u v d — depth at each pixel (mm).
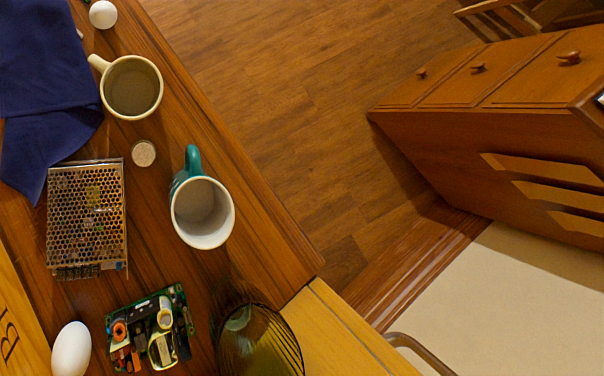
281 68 1398
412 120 1093
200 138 454
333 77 1389
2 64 465
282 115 1336
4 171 424
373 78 1391
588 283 830
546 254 930
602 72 759
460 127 951
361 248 1196
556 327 795
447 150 1043
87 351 350
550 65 875
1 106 451
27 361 334
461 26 1472
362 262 1183
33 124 451
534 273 908
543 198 861
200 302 395
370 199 1245
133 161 441
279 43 1433
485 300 916
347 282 1163
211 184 428
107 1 470
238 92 1363
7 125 441
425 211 1235
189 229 384
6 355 315
